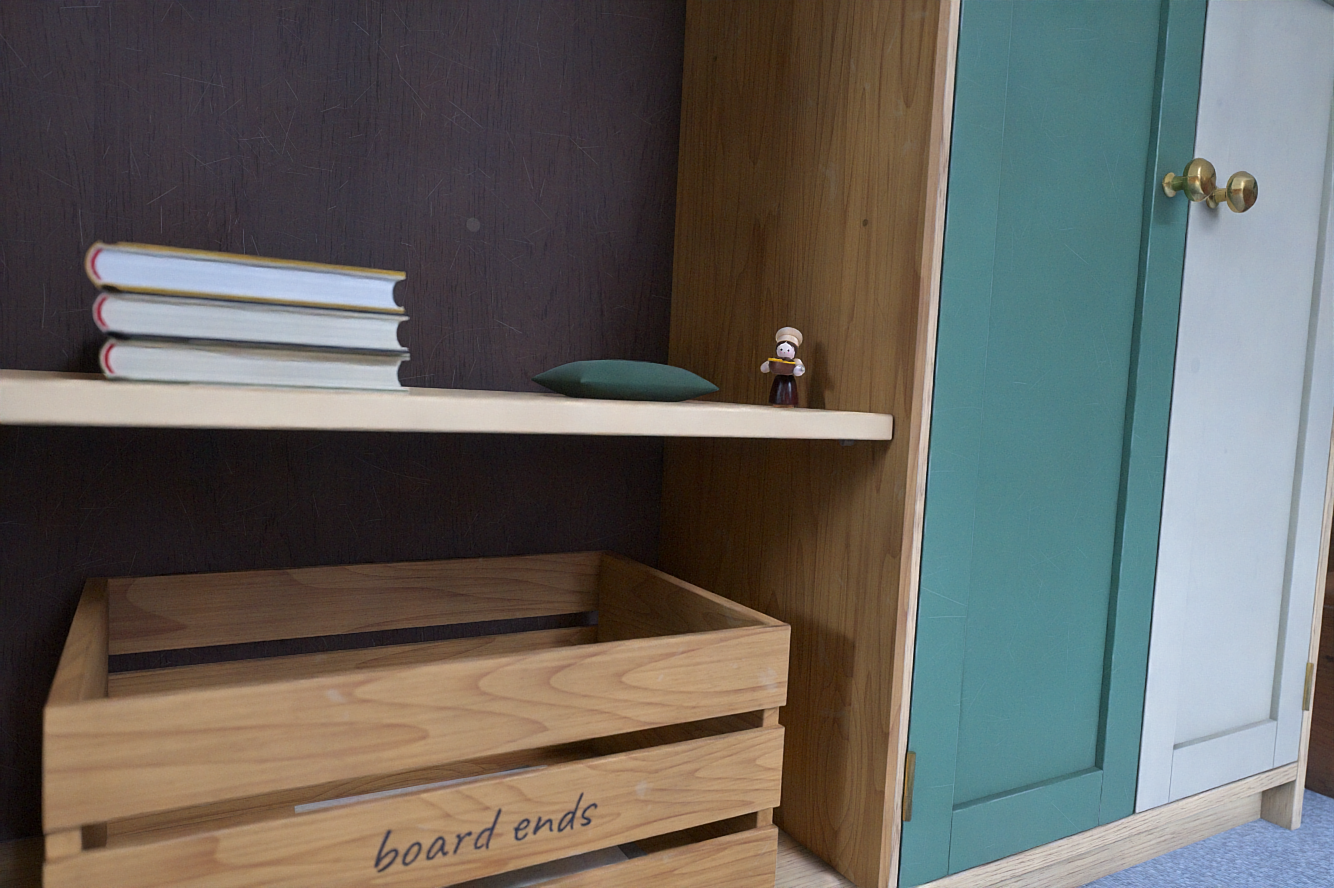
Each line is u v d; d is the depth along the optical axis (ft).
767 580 2.449
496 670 1.643
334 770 1.511
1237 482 2.741
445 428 1.510
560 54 2.660
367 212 2.424
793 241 2.363
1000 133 2.054
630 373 2.074
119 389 1.269
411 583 2.450
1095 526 2.402
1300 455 2.892
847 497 2.169
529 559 2.619
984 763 2.256
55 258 2.085
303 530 2.412
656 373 2.124
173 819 2.203
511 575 2.595
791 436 1.883
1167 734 2.619
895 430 2.031
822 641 2.245
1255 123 2.622
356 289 1.553
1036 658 2.325
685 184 2.851
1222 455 2.686
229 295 1.448
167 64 2.164
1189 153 2.427
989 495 2.180
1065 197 2.226
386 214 2.450
